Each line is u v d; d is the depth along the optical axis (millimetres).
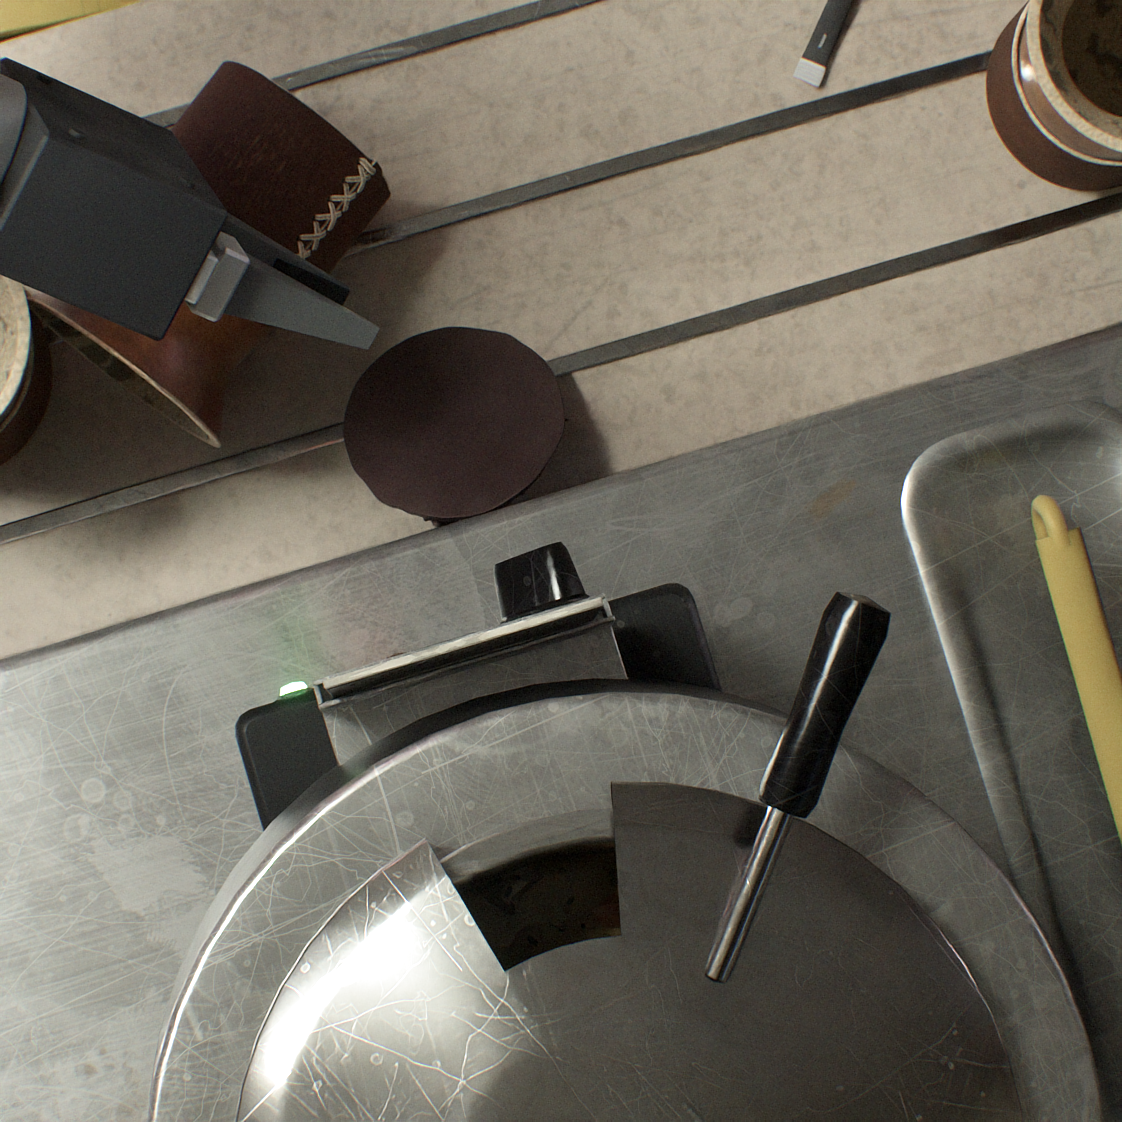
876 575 1344
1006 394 1352
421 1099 1023
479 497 1355
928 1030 1037
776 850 1024
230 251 1165
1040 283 1419
